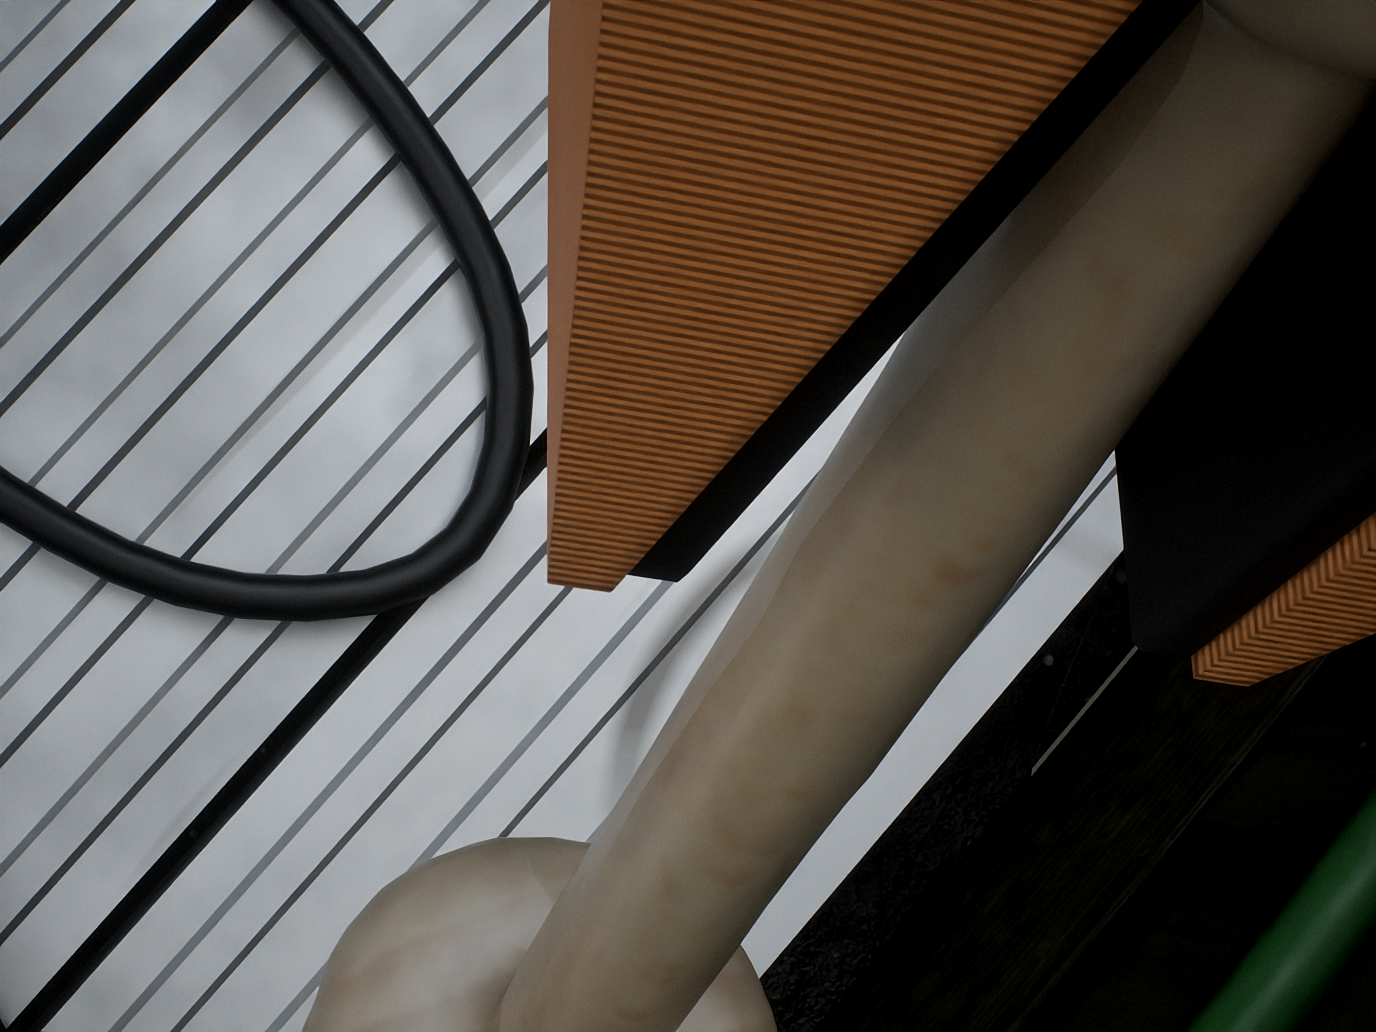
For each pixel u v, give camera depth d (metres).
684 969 0.113
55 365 0.344
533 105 0.357
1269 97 0.069
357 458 0.351
